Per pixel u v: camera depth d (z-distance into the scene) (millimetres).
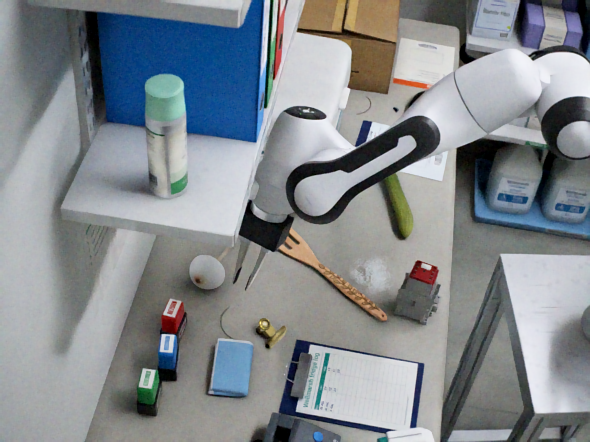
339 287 1672
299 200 1318
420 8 2871
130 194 1105
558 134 1198
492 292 1815
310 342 1588
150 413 1454
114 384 1499
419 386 1535
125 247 1509
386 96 2103
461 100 1247
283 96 1681
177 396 1493
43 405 1169
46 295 1121
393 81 2145
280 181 1419
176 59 1100
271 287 1674
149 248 1702
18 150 943
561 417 1527
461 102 1248
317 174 1302
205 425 1457
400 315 1647
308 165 1314
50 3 850
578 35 2423
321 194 1303
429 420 1490
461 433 2316
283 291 1669
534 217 3097
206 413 1474
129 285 1583
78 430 1369
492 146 3254
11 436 1049
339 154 1370
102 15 1064
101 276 1376
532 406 1521
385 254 1751
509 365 2648
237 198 1112
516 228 3058
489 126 1262
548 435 2321
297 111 1387
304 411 1484
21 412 1079
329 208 1312
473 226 3051
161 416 1463
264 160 1432
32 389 1113
